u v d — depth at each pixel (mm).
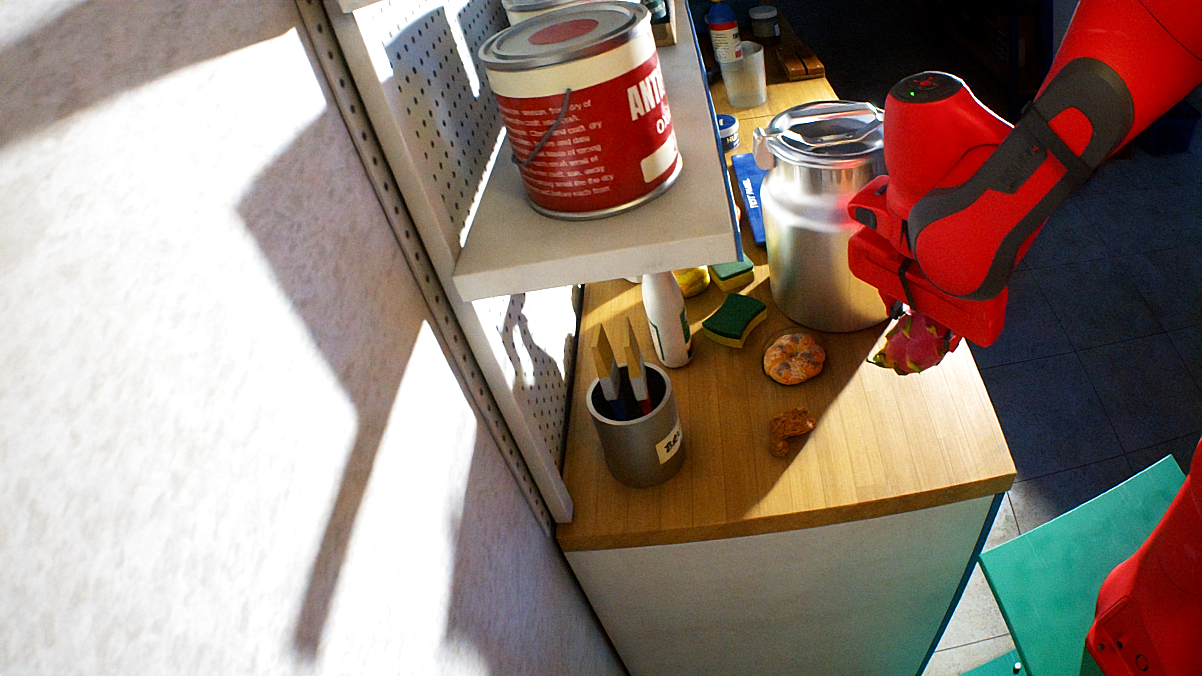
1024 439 1713
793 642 1075
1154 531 463
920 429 846
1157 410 1579
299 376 428
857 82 3665
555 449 967
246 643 323
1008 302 2124
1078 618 541
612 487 919
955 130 514
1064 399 1756
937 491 771
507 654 687
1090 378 1771
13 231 216
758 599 966
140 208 299
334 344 475
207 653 291
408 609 509
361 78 514
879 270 725
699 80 817
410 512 545
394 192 587
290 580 377
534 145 595
